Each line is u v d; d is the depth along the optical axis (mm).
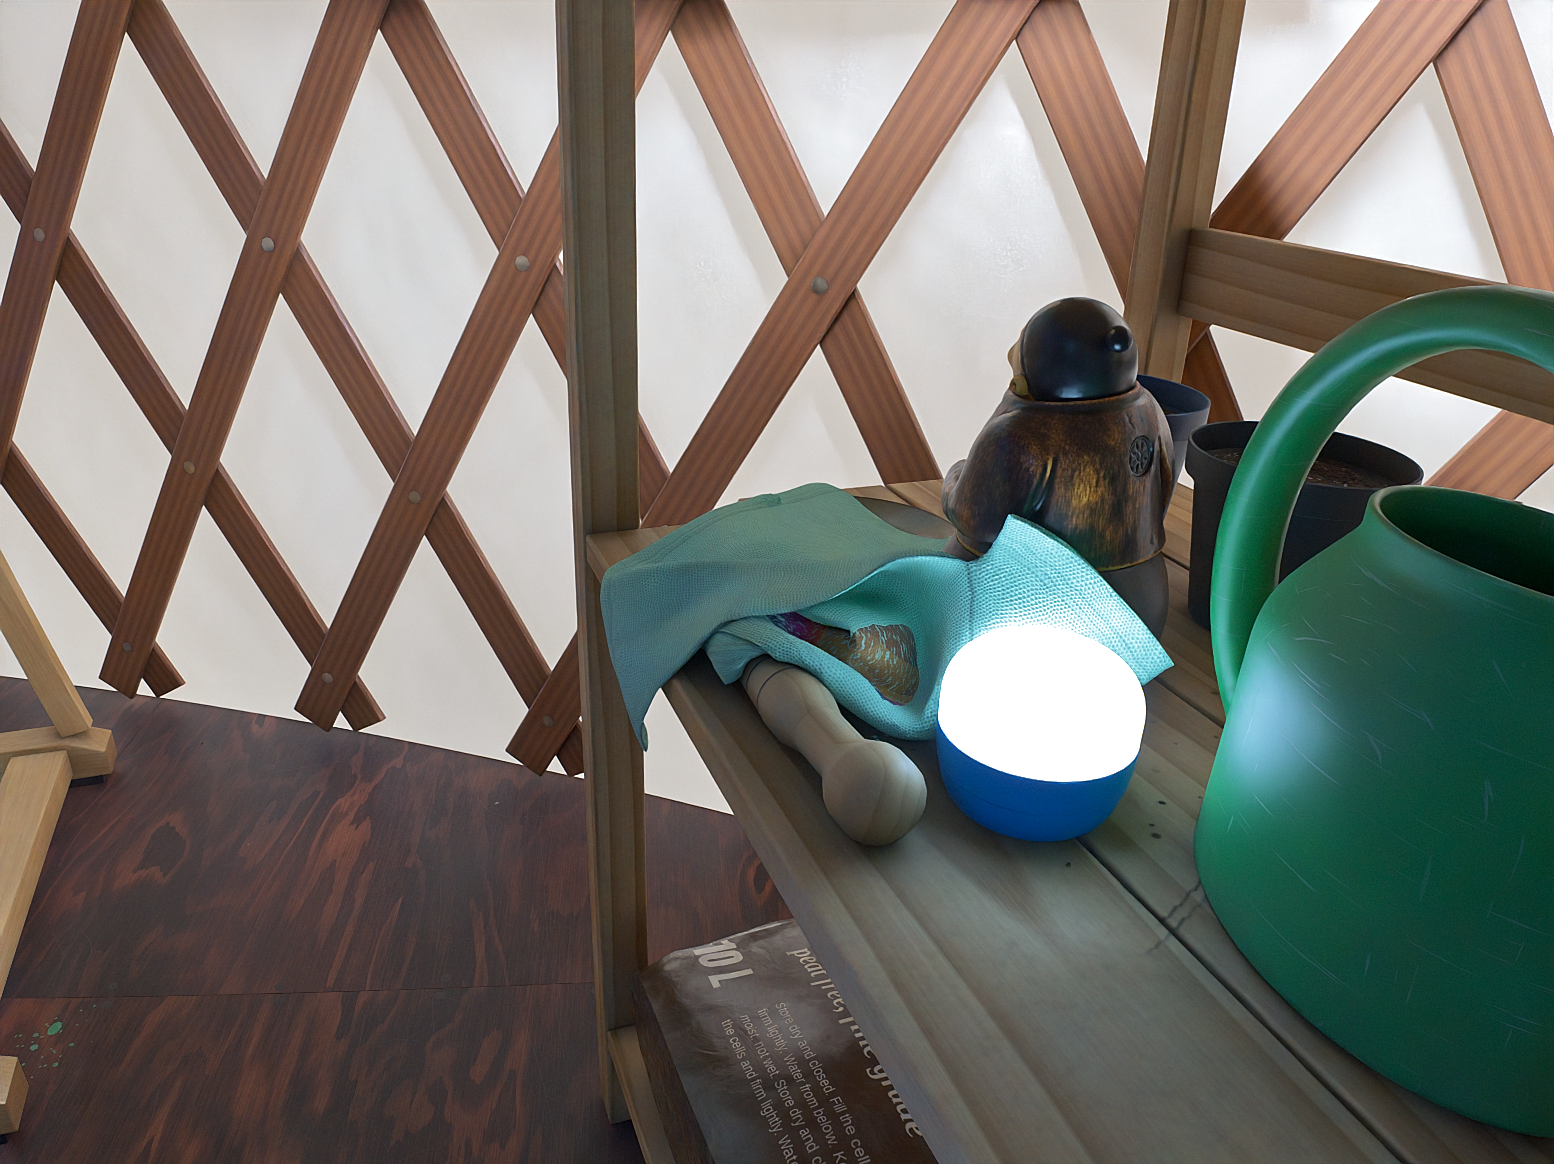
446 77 1009
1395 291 586
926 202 937
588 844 782
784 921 791
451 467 1165
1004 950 342
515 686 1271
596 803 736
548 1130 861
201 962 1008
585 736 736
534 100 1019
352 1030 945
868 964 335
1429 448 842
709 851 1200
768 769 431
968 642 436
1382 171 789
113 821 1196
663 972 725
